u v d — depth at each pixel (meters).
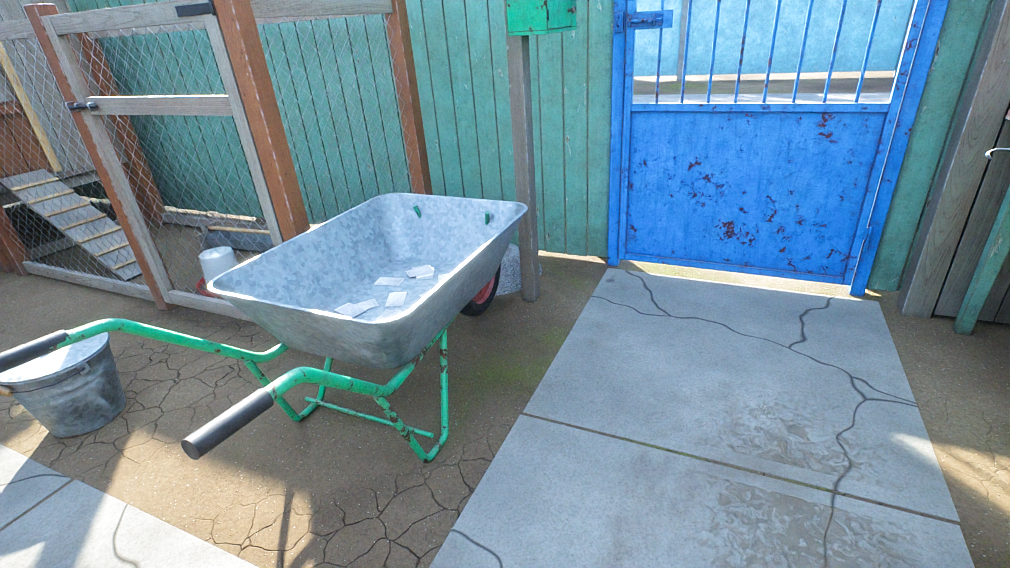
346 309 1.581
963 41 1.617
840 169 1.881
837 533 1.152
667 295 2.156
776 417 1.485
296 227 1.736
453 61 2.338
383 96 2.569
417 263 1.862
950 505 1.197
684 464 1.354
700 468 1.339
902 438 1.386
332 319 1.149
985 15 1.583
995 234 1.619
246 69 1.503
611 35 2.022
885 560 1.091
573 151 2.299
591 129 2.221
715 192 2.096
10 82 2.712
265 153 1.625
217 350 1.283
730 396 1.577
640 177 2.193
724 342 1.831
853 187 1.890
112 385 1.650
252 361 1.369
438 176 2.653
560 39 2.105
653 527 1.195
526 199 1.976
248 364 1.361
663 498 1.264
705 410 1.530
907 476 1.276
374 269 1.803
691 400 1.573
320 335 1.253
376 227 1.855
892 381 1.591
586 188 2.353
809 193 1.958
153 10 1.549
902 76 1.680
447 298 1.344
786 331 1.867
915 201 1.859
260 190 1.712
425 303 1.199
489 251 1.503
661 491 1.283
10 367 0.947
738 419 1.488
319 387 1.668
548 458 1.403
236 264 2.480
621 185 2.230
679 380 1.660
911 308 1.891
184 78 3.077
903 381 1.587
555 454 1.414
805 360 1.710
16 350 0.955
